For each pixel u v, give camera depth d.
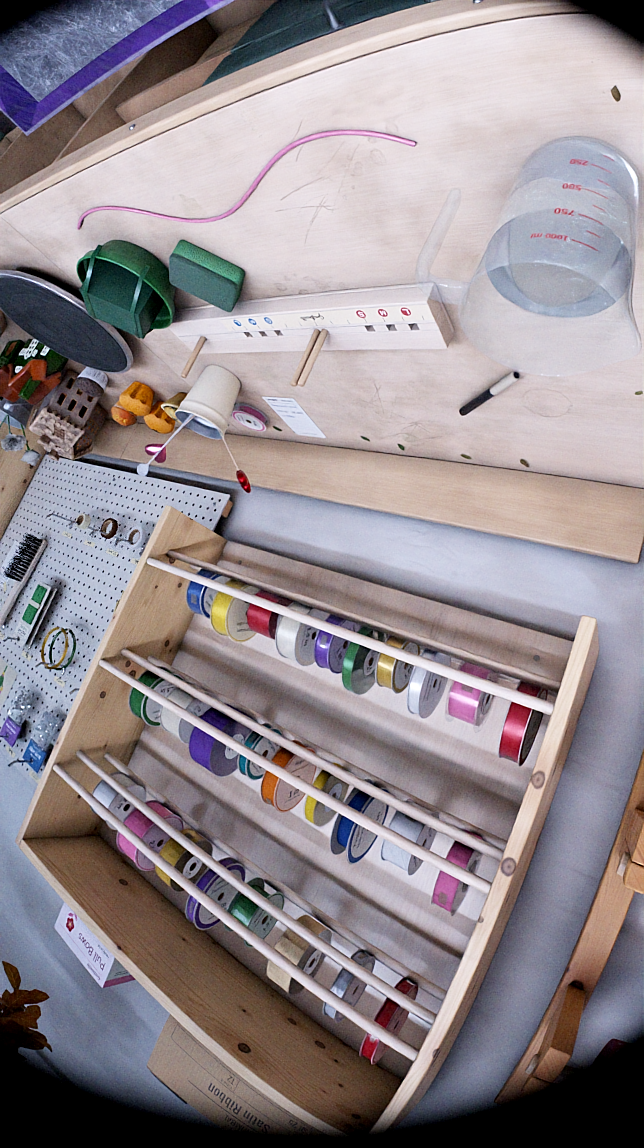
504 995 0.621
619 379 0.573
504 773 0.722
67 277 0.842
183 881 0.704
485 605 0.845
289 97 0.403
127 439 1.494
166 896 0.899
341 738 0.860
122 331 0.967
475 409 0.759
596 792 0.671
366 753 0.830
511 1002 0.613
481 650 0.804
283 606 0.802
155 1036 0.816
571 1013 0.469
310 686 0.923
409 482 0.974
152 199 0.588
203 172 0.521
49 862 0.848
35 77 0.540
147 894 0.885
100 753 0.995
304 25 0.557
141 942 0.741
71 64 0.511
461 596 0.870
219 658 1.045
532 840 0.591
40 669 1.284
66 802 0.949
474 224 0.461
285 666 0.964
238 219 0.573
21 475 1.658
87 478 1.503
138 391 1.175
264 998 0.718
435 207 0.460
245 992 0.717
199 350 0.804
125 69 1.213
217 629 0.919
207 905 0.672
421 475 0.967
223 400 0.947
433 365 0.698
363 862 0.766
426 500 0.942
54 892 1.046
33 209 0.684
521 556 0.846
